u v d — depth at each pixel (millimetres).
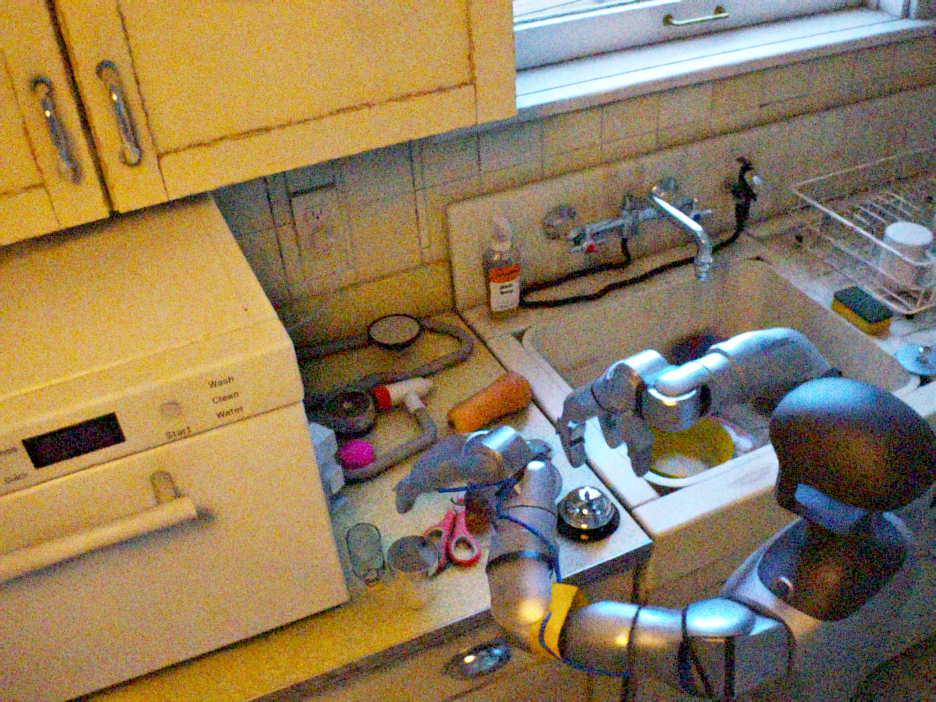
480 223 1496
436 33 959
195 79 879
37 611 856
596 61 1544
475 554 1139
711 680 792
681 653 811
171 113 888
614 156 1576
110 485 812
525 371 1433
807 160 1734
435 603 1094
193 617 949
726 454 1430
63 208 885
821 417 746
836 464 730
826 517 814
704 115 1608
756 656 791
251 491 886
